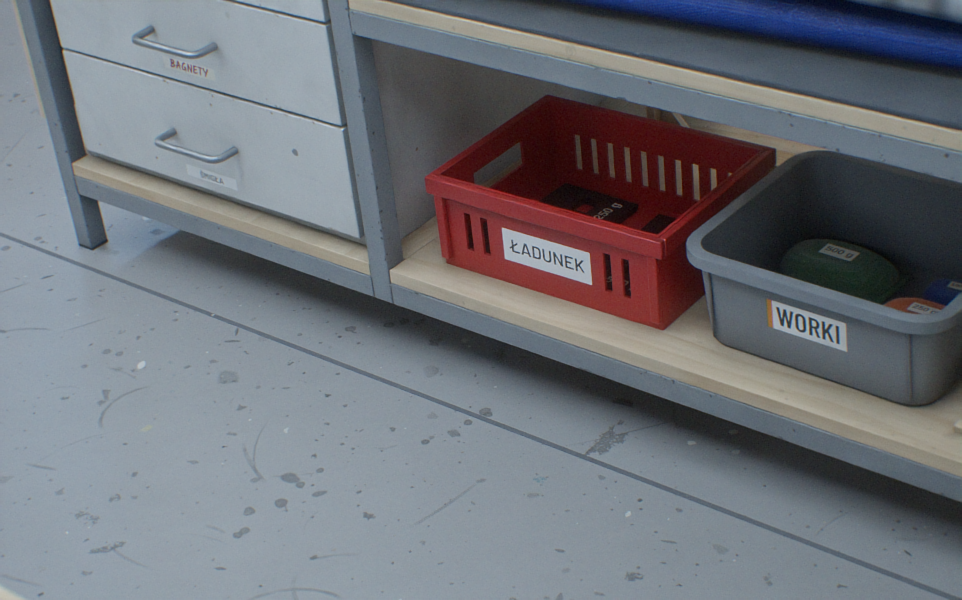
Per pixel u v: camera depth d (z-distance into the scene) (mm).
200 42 2201
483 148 2157
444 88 2209
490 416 2135
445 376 2214
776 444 2036
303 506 2026
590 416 2115
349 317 2349
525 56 1854
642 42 1782
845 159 2038
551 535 1942
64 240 2598
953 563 1842
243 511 2029
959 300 1777
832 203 2071
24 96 3031
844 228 2076
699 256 1894
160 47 2192
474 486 2026
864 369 1844
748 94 1699
